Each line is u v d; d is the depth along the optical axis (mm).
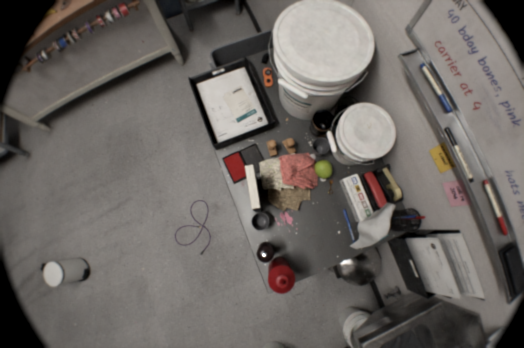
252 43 1386
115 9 1210
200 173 1840
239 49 1392
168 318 1654
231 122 961
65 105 1942
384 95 812
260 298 1685
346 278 1313
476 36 411
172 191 1814
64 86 1593
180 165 1850
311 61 660
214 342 1628
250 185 712
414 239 858
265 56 1005
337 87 699
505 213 491
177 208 1792
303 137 959
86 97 1954
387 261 1298
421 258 849
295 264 875
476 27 400
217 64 1421
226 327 1648
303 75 649
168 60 2012
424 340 918
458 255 708
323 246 886
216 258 1731
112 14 1228
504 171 467
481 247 617
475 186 518
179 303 1674
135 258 1726
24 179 1824
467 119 520
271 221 901
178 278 1705
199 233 1756
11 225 1752
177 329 1641
